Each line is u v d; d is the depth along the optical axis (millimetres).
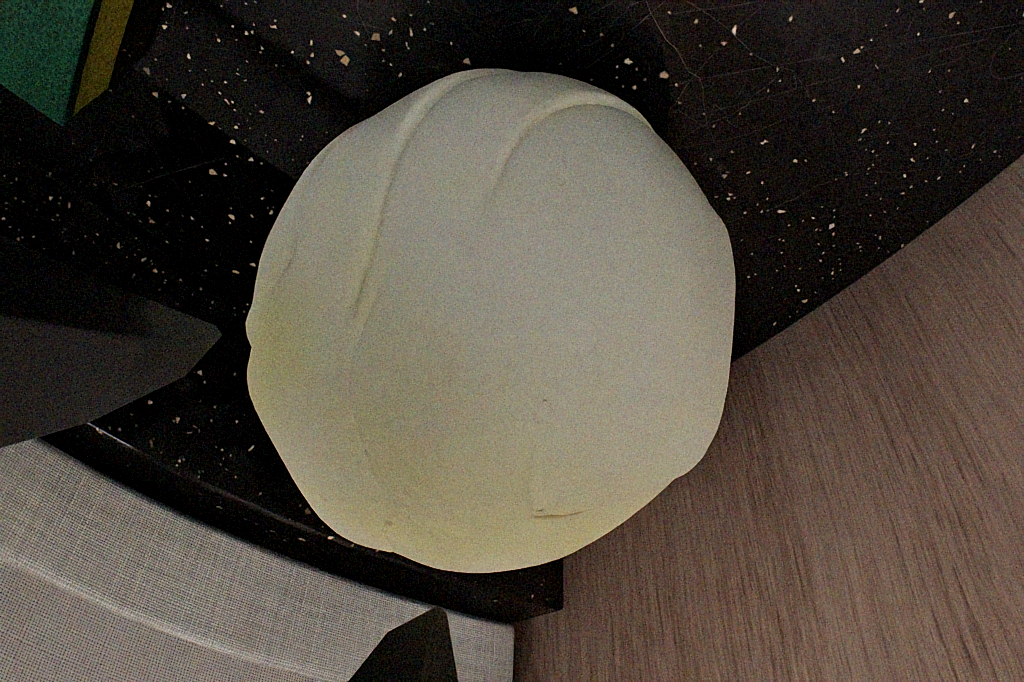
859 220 177
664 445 92
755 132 160
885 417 157
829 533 148
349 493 90
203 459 156
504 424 80
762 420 193
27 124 164
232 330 192
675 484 205
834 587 136
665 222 97
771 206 175
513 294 84
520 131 98
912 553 126
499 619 213
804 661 128
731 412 206
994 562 108
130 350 52
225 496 154
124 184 177
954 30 140
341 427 86
